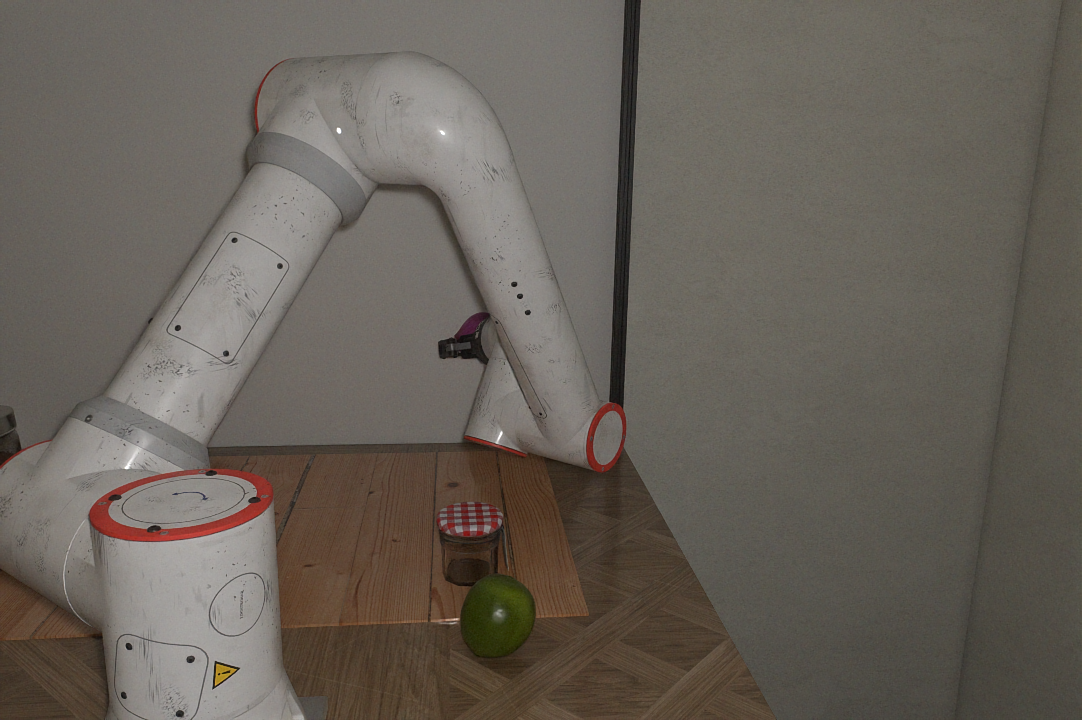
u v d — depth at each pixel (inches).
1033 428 55.47
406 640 33.05
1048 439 54.06
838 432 58.39
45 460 26.21
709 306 55.55
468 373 53.72
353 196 31.03
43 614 34.23
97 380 51.45
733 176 53.70
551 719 28.71
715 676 31.21
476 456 52.10
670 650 32.75
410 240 51.43
